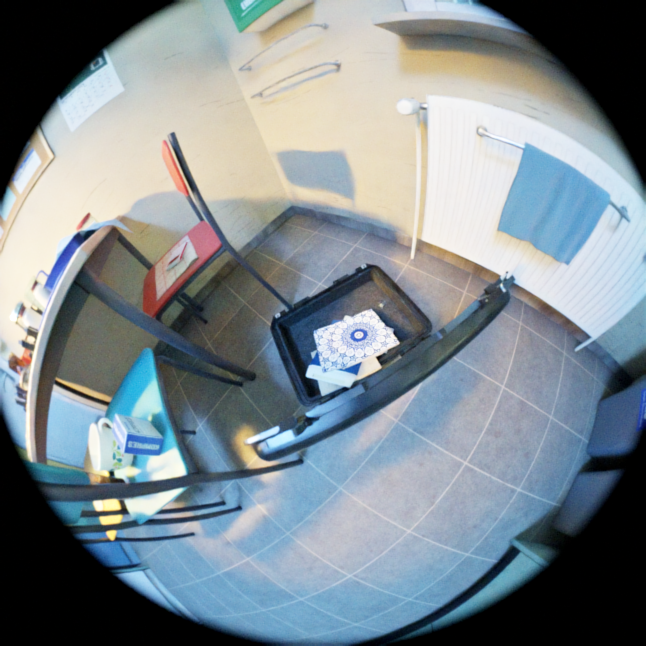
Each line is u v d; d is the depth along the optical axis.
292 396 0.684
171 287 0.484
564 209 0.186
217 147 0.727
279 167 1.034
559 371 0.402
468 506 0.310
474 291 0.706
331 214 1.120
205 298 1.119
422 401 0.563
